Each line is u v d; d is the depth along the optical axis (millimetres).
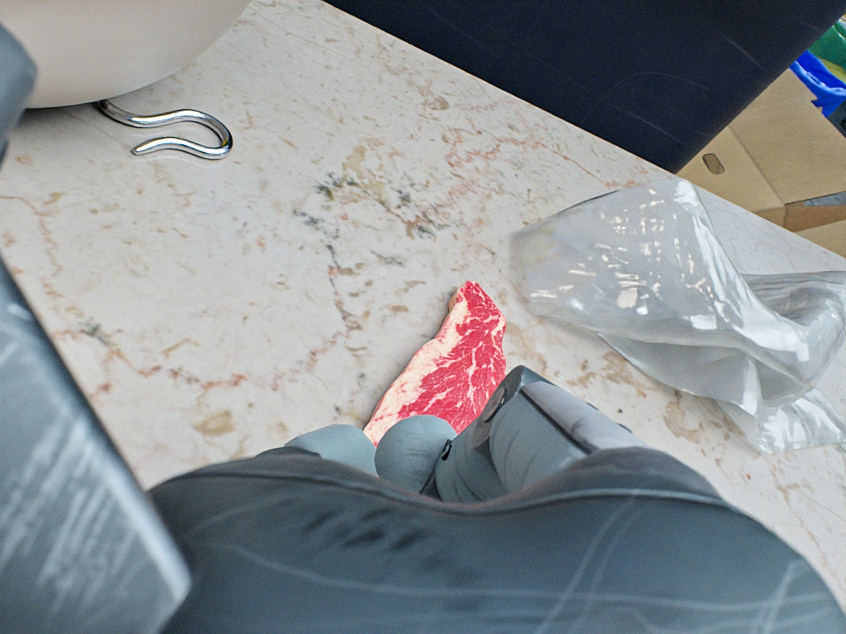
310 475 56
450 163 378
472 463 125
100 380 189
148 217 241
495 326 278
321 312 249
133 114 268
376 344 251
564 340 312
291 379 221
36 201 222
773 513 296
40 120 248
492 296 308
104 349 197
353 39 432
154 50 211
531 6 696
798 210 1261
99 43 193
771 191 1298
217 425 197
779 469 323
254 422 203
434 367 243
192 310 221
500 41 726
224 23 233
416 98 416
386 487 57
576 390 290
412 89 422
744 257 495
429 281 294
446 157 381
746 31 697
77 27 183
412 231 314
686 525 50
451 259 313
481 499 129
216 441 193
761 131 1438
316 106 351
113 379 191
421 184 347
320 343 238
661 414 308
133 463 178
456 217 341
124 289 214
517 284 325
